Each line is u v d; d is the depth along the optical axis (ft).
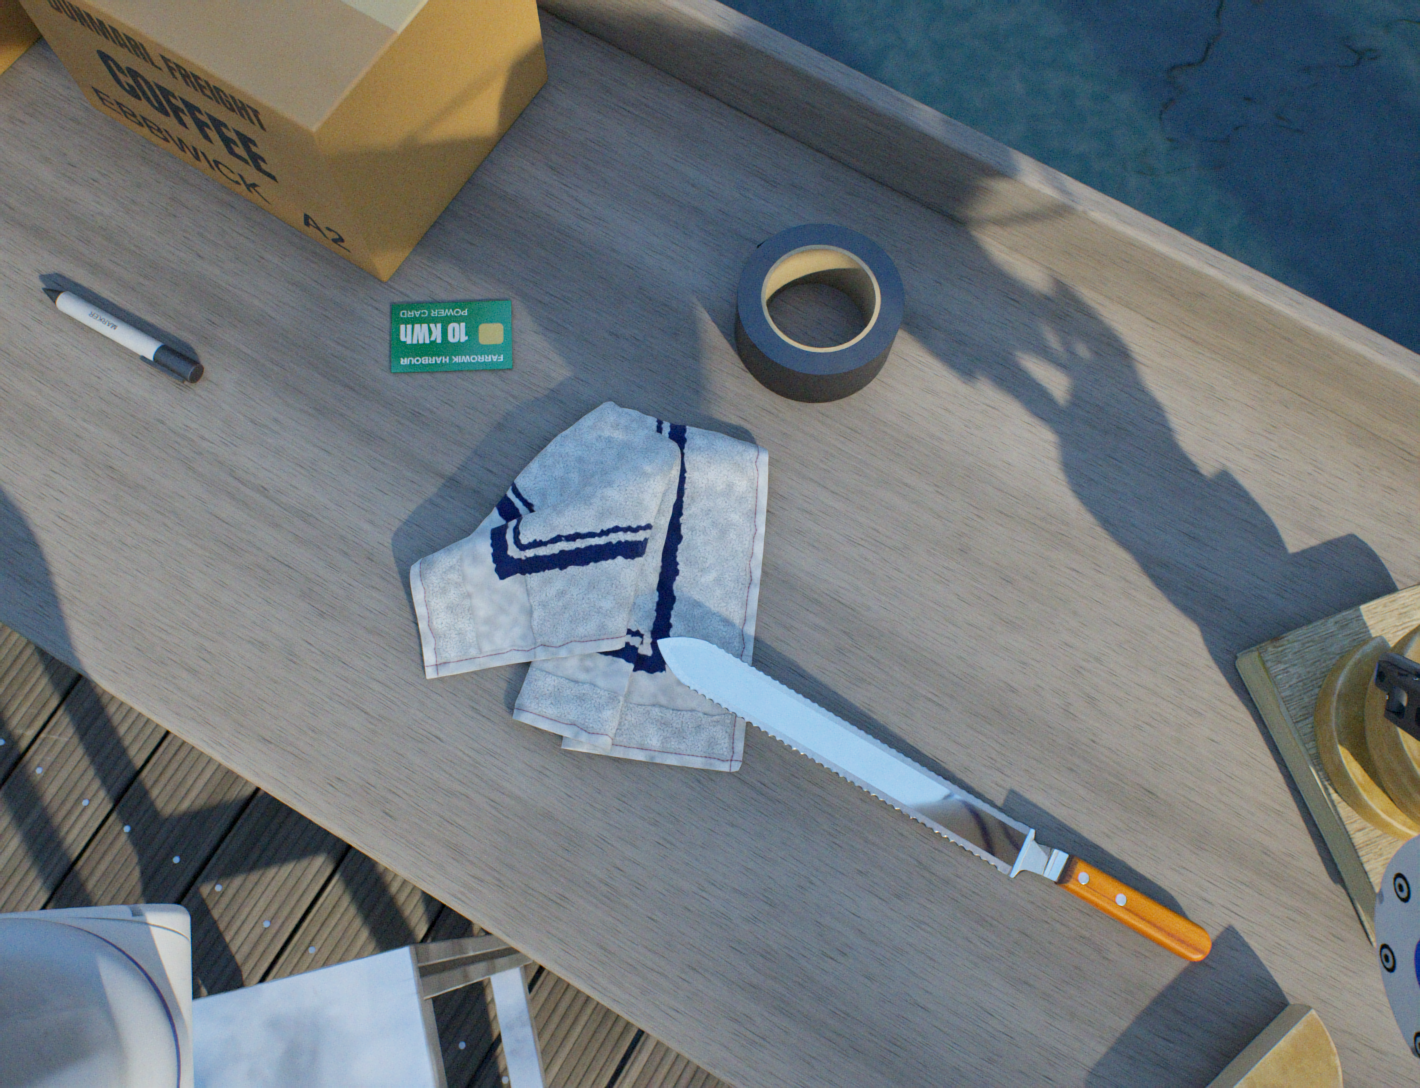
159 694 2.632
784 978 2.483
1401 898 1.421
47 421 2.806
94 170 2.994
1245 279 2.650
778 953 2.496
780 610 2.700
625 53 3.106
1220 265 2.659
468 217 2.969
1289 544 2.757
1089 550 2.748
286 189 2.732
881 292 2.749
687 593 2.679
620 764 2.599
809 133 2.981
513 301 2.907
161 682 2.639
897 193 3.001
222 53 2.397
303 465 2.783
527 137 3.034
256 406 2.822
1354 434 2.835
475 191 2.989
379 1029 2.862
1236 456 2.816
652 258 2.944
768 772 2.598
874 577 2.724
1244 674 2.651
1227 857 2.561
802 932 2.508
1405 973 1.426
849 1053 2.445
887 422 2.831
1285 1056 2.358
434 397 2.835
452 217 2.968
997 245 2.964
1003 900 2.531
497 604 2.645
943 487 2.786
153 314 2.885
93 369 2.844
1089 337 2.897
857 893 2.531
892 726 2.629
